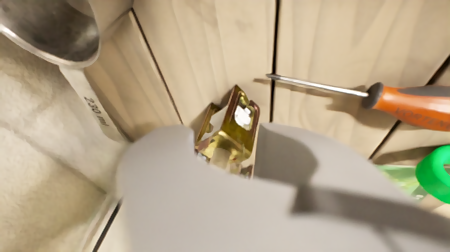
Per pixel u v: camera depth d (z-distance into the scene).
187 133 0.095
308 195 0.051
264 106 0.190
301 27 0.131
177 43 0.161
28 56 0.185
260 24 0.135
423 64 0.132
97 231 0.280
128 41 0.171
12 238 0.191
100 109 0.172
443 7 0.110
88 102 0.169
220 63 0.166
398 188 0.056
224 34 0.146
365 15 0.119
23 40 0.135
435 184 0.164
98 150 0.264
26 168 0.194
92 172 0.260
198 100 0.205
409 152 0.193
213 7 0.134
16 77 0.179
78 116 0.234
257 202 0.050
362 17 0.120
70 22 0.152
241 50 0.153
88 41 0.148
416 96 0.132
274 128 0.105
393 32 0.122
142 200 0.051
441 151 0.169
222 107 0.204
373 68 0.140
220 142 0.159
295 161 0.087
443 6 0.109
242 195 0.052
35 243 0.210
